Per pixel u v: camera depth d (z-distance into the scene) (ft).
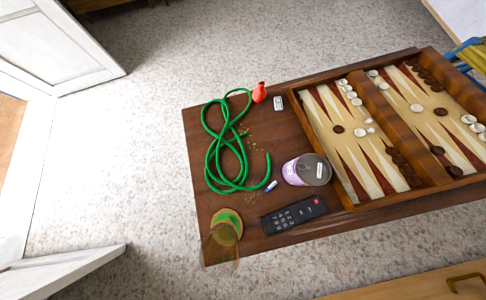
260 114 1.472
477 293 1.499
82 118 3.371
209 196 1.245
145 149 2.967
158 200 2.601
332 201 1.155
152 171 2.795
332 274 2.061
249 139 1.391
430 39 3.264
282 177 1.247
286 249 2.198
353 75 1.401
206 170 1.291
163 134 3.050
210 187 1.242
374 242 2.144
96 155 3.016
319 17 3.809
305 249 2.180
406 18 3.527
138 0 4.798
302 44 3.555
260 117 1.461
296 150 1.316
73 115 3.422
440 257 2.034
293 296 2.017
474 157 1.155
